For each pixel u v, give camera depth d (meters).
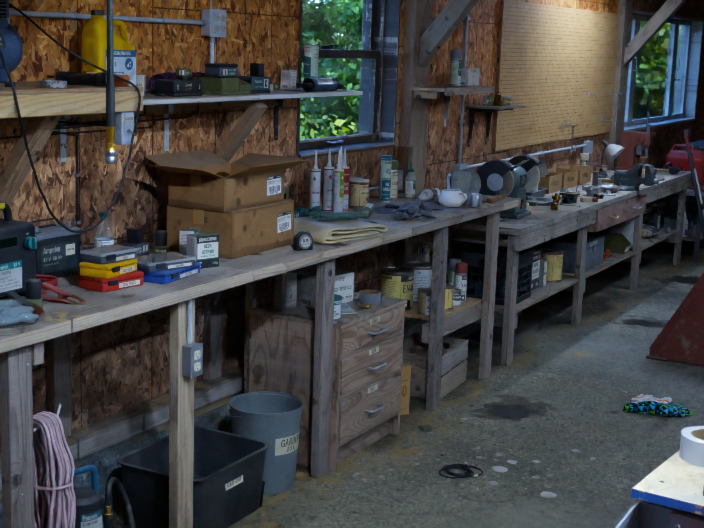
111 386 4.438
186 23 4.533
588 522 4.390
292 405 4.706
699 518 2.100
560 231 6.905
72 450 4.167
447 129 6.809
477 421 5.521
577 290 7.481
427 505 4.497
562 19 8.202
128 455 4.219
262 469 4.370
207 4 4.675
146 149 4.451
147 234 4.517
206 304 4.884
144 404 4.610
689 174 9.532
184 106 4.588
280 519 4.319
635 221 8.555
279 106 5.173
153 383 4.662
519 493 4.650
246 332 4.959
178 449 3.872
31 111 3.360
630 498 4.639
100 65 3.870
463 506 4.499
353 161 5.873
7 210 3.537
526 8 7.588
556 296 8.357
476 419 5.550
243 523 4.272
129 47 3.967
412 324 6.430
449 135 6.843
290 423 4.524
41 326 3.204
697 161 10.403
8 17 3.426
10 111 3.290
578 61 8.606
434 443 5.196
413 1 6.132
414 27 6.153
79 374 4.272
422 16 6.217
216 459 4.512
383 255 6.286
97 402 4.378
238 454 4.459
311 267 4.663
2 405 3.182
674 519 2.117
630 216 8.149
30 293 3.382
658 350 6.724
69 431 4.202
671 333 6.673
